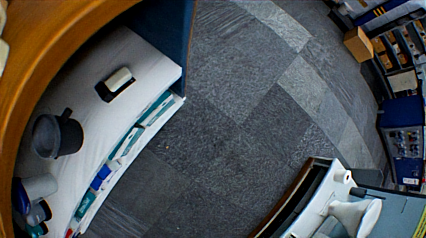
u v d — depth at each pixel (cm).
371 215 50.7
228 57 106.2
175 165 89.3
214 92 100.7
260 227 97.1
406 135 119.2
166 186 86.0
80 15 5.2
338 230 82.8
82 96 31.8
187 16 20.7
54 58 5.6
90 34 7.5
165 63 40.3
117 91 35.1
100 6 6.1
